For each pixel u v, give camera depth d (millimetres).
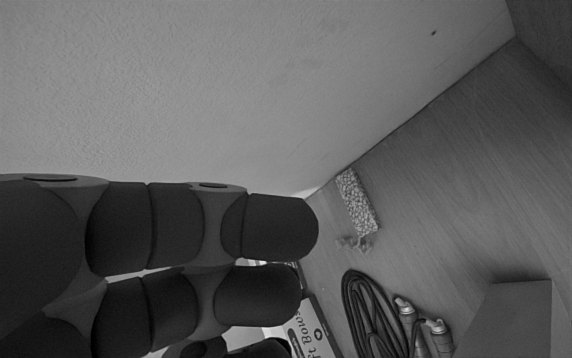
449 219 371
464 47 288
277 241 80
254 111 242
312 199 563
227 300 92
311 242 84
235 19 156
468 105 348
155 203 70
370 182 461
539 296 265
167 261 73
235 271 98
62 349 58
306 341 494
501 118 322
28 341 54
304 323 514
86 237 59
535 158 299
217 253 82
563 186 282
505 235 324
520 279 313
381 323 448
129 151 220
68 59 136
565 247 282
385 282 448
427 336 398
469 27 258
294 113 271
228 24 157
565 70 239
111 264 63
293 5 163
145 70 162
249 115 245
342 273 513
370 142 434
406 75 293
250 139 281
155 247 69
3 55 121
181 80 180
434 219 386
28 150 175
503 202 324
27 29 116
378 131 406
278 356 95
